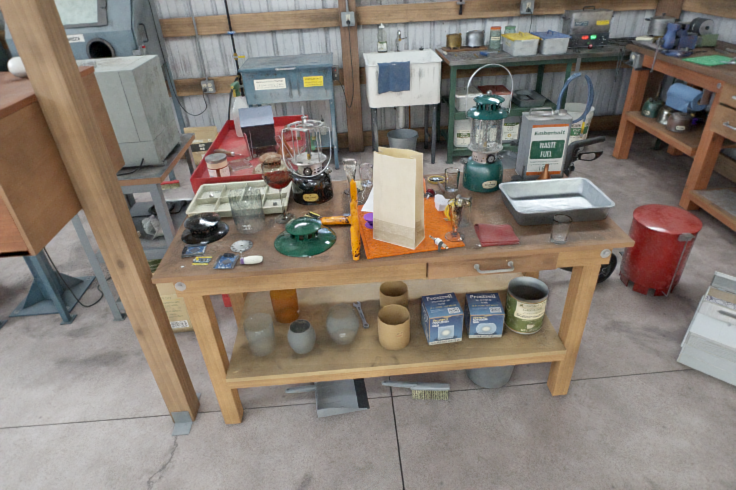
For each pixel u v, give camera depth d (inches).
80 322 98.02
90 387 82.70
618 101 177.80
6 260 120.49
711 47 131.58
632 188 138.51
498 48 155.43
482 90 155.40
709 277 100.95
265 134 88.73
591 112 157.15
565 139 70.18
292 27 154.95
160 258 91.01
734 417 71.38
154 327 64.69
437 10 155.19
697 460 65.82
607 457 66.98
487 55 144.59
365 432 72.50
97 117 59.37
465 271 59.05
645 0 157.67
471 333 71.74
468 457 68.11
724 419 71.18
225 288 58.84
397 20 156.00
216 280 58.10
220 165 77.45
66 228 133.81
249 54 160.54
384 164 54.22
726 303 86.73
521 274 85.53
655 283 94.60
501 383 78.07
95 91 59.32
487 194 70.09
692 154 121.27
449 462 67.59
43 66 46.15
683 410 72.95
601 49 146.92
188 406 73.60
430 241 59.29
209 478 67.15
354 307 79.83
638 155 159.26
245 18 152.55
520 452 68.37
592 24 145.46
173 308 90.10
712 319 79.52
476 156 71.47
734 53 123.82
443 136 178.61
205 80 161.74
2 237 44.71
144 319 63.83
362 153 172.34
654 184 140.09
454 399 77.01
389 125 176.44
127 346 91.22
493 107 65.13
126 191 82.92
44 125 48.71
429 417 74.28
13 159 43.78
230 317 97.24
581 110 165.08
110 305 95.97
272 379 68.32
